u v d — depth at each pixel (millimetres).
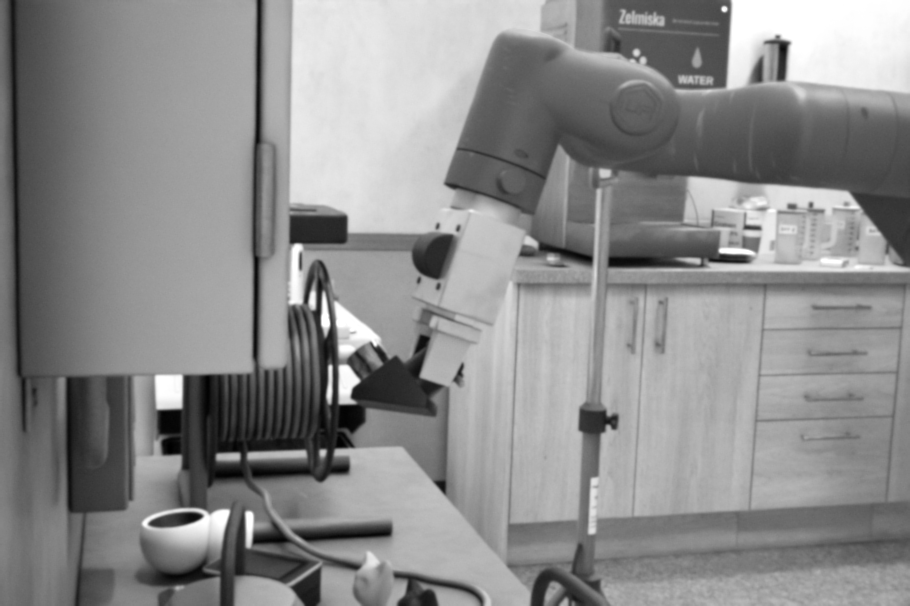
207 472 1347
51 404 752
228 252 528
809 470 3712
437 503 1461
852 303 3667
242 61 518
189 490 1407
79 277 512
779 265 3690
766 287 3576
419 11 3797
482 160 886
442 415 4016
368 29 3761
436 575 1197
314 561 1138
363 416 2165
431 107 3853
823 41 4207
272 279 536
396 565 1246
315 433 1429
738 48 4121
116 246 515
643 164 1006
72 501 973
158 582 1176
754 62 4145
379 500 1465
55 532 791
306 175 3774
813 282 3572
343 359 1519
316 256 3819
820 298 3633
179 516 1221
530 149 888
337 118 3775
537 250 3882
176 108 513
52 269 509
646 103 878
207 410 1324
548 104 887
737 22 4105
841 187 954
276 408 1346
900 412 3774
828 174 935
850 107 924
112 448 976
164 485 1494
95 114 505
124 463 980
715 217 4024
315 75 3736
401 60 3804
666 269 3450
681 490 3598
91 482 975
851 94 934
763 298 3579
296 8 3690
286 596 700
